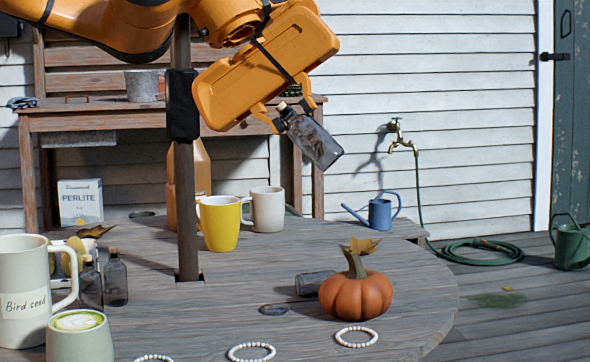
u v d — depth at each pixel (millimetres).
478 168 3947
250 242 1523
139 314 1112
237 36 930
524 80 3942
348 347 976
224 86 899
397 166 3854
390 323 1056
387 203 3557
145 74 3058
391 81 3806
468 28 3849
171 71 1228
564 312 2782
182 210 1269
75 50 3468
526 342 2522
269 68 879
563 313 2772
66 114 2988
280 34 881
